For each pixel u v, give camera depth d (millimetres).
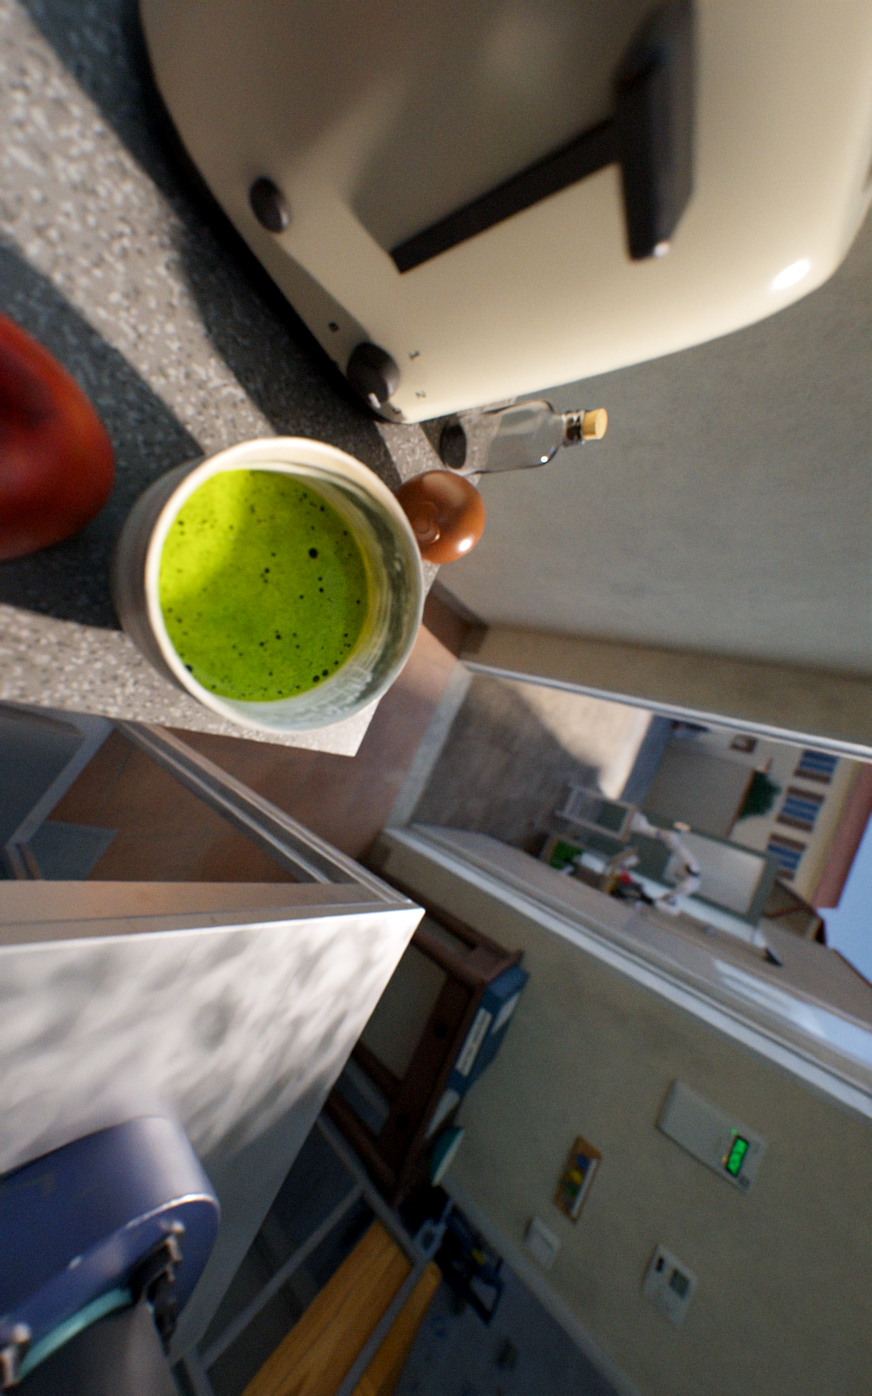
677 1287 1058
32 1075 164
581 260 125
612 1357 1101
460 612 1862
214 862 1316
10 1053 156
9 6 113
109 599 169
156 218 146
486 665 1930
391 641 210
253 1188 312
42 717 745
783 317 437
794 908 5508
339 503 181
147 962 188
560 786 4124
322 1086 345
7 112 117
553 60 93
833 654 1121
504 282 137
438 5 91
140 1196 178
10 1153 167
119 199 138
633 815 3809
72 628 162
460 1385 3800
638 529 869
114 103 131
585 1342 1125
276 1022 273
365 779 1766
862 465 568
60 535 121
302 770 1481
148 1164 192
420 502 229
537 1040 1396
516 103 100
